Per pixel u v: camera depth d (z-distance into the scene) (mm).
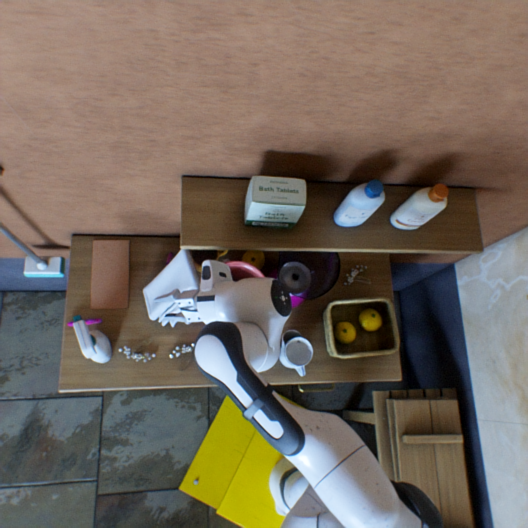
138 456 1903
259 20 595
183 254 1154
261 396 725
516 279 1456
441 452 1622
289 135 860
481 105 791
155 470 1900
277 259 1409
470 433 1692
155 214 1212
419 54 665
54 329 1974
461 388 1747
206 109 774
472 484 1682
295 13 586
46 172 971
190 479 1901
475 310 1663
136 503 1861
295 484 1178
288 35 621
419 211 951
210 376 772
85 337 1060
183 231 966
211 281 899
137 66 670
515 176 1065
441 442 1598
